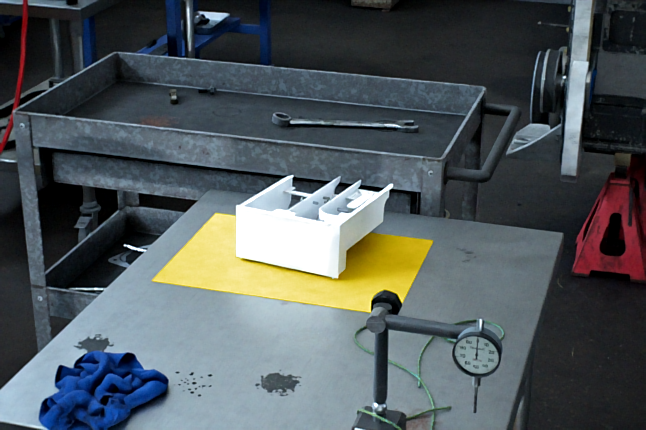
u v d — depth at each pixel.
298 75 2.750
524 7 7.327
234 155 2.343
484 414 1.601
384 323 1.397
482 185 4.631
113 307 1.877
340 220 1.985
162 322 1.833
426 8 7.290
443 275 1.988
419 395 1.644
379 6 7.228
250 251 2.019
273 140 2.302
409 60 6.234
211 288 1.938
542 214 4.372
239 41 6.563
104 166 2.477
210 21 6.001
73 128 2.431
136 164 2.451
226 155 2.348
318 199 2.112
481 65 6.156
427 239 2.120
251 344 1.772
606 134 3.824
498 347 1.334
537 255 2.062
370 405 1.620
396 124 2.572
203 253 2.061
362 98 2.725
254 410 1.607
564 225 4.282
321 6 7.323
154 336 1.792
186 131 2.350
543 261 2.040
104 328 1.814
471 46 6.493
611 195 3.858
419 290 1.937
